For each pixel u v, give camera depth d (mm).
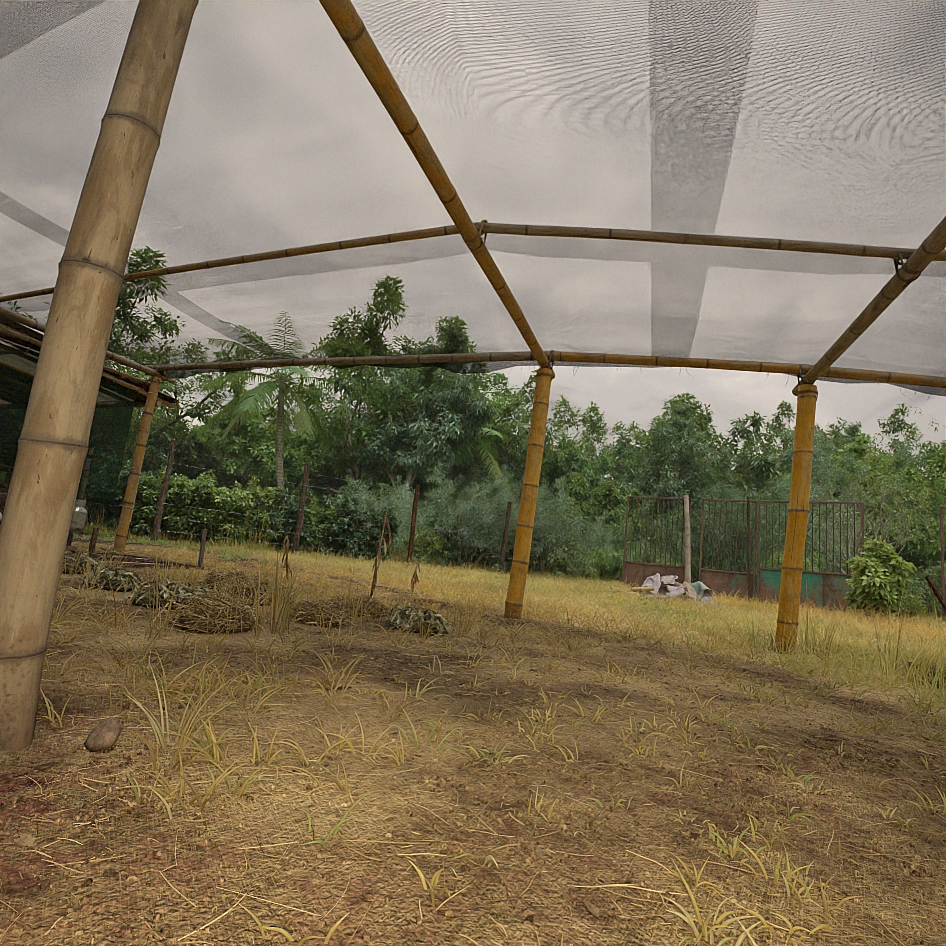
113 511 11557
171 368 5945
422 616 2641
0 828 617
